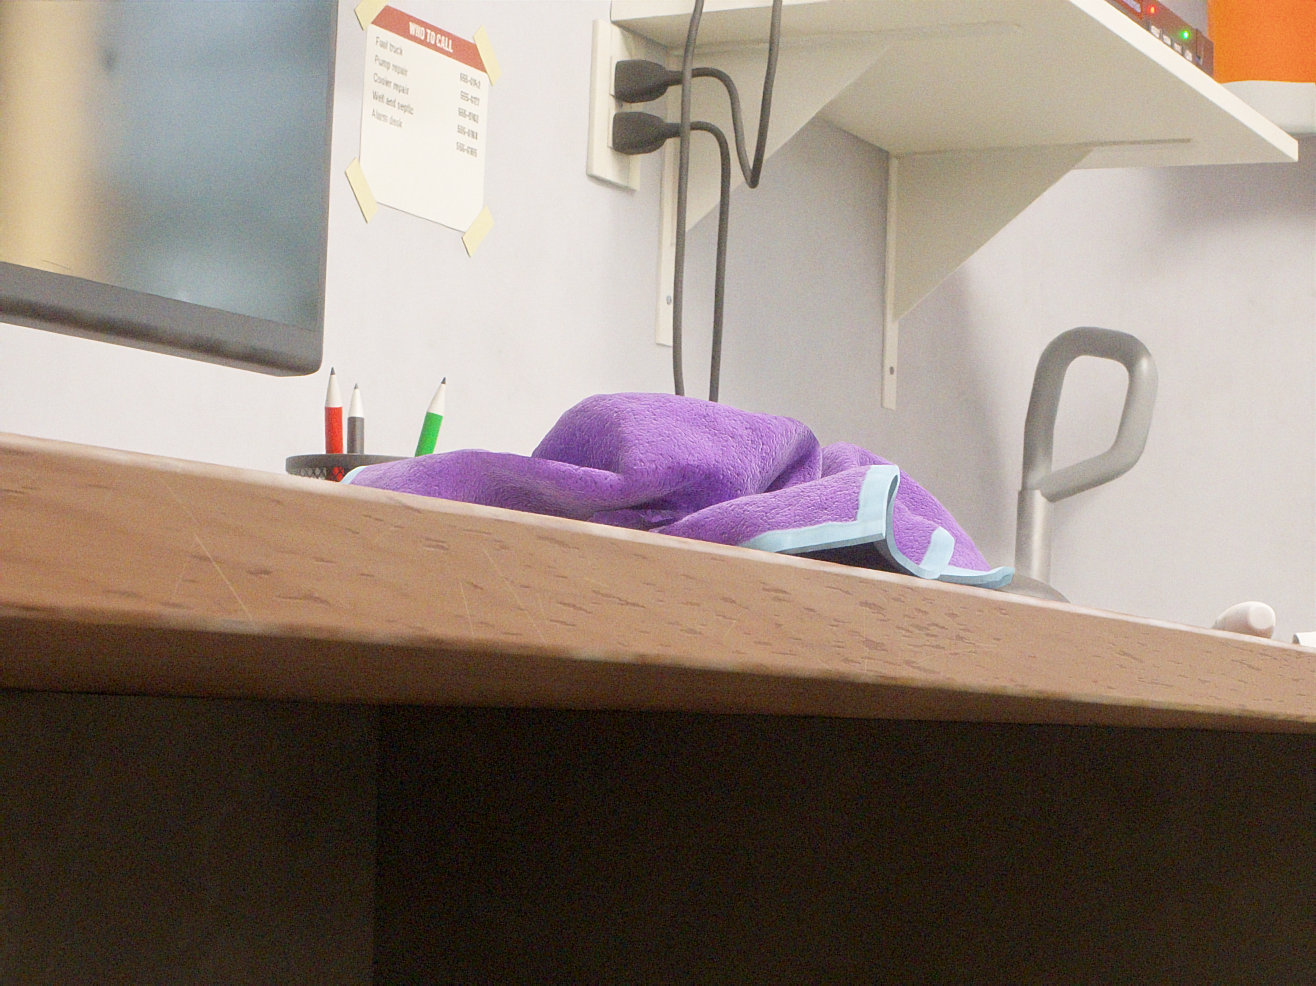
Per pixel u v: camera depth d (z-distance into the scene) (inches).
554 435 29.99
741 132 81.56
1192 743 58.41
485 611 21.99
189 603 18.76
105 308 49.08
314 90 53.93
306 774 64.43
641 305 86.15
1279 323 110.51
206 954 61.60
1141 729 58.87
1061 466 114.77
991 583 31.36
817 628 27.17
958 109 93.61
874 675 28.40
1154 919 58.96
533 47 79.67
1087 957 59.63
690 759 63.41
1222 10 106.49
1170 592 113.07
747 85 85.71
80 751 57.44
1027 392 114.07
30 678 40.84
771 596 26.27
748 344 92.49
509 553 22.24
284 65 53.02
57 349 62.97
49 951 57.00
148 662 28.63
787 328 94.90
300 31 53.37
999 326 111.11
